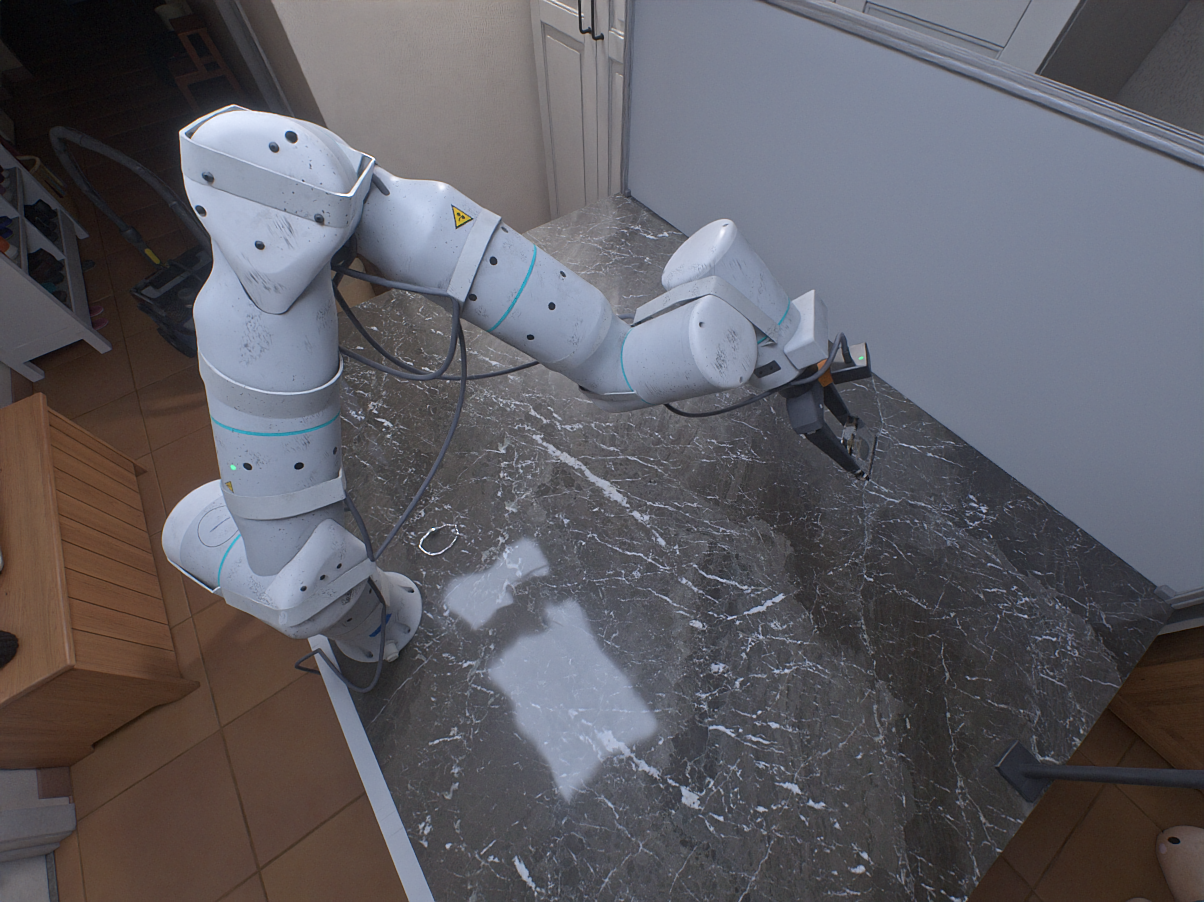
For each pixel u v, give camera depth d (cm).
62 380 212.4
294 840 125.1
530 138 198.8
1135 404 76.6
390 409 111.7
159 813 128.4
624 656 82.6
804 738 75.7
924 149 83.0
